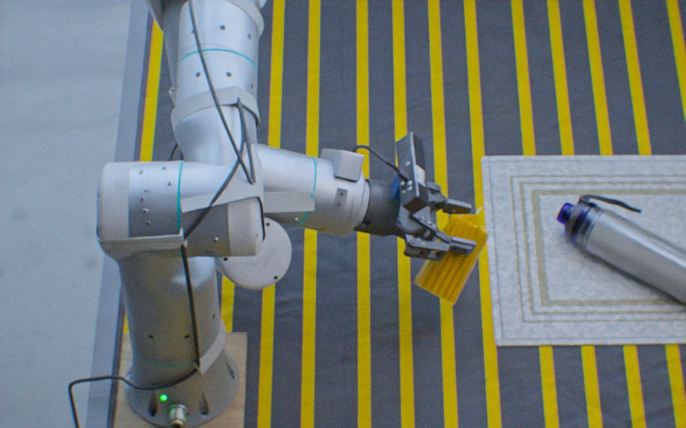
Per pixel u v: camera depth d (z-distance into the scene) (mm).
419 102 3061
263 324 2771
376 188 2635
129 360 2718
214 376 2619
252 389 2696
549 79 3091
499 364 2719
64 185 3994
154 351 2543
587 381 2697
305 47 3147
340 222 2611
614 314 2769
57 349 3714
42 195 3977
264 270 2588
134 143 3014
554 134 3011
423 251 2636
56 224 3924
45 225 3922
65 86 4185
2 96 4167
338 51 3140
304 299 2801
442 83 3088
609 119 3031
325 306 2791
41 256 3868
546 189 2930
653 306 2778
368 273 2831
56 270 3844
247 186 2355
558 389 2689
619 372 2707
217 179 2368
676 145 2992
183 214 2356
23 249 3881
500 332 2751
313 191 2586
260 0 2564
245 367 2708
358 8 3207
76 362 3692
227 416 2652
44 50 4260
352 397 2684
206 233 2363
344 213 2604
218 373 2627
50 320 3761
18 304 3788
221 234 2364
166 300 2455
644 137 3004
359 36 3162
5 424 3599
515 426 2649
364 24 3181
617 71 3101
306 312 2785
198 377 2593
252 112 2462
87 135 4087
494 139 3006
